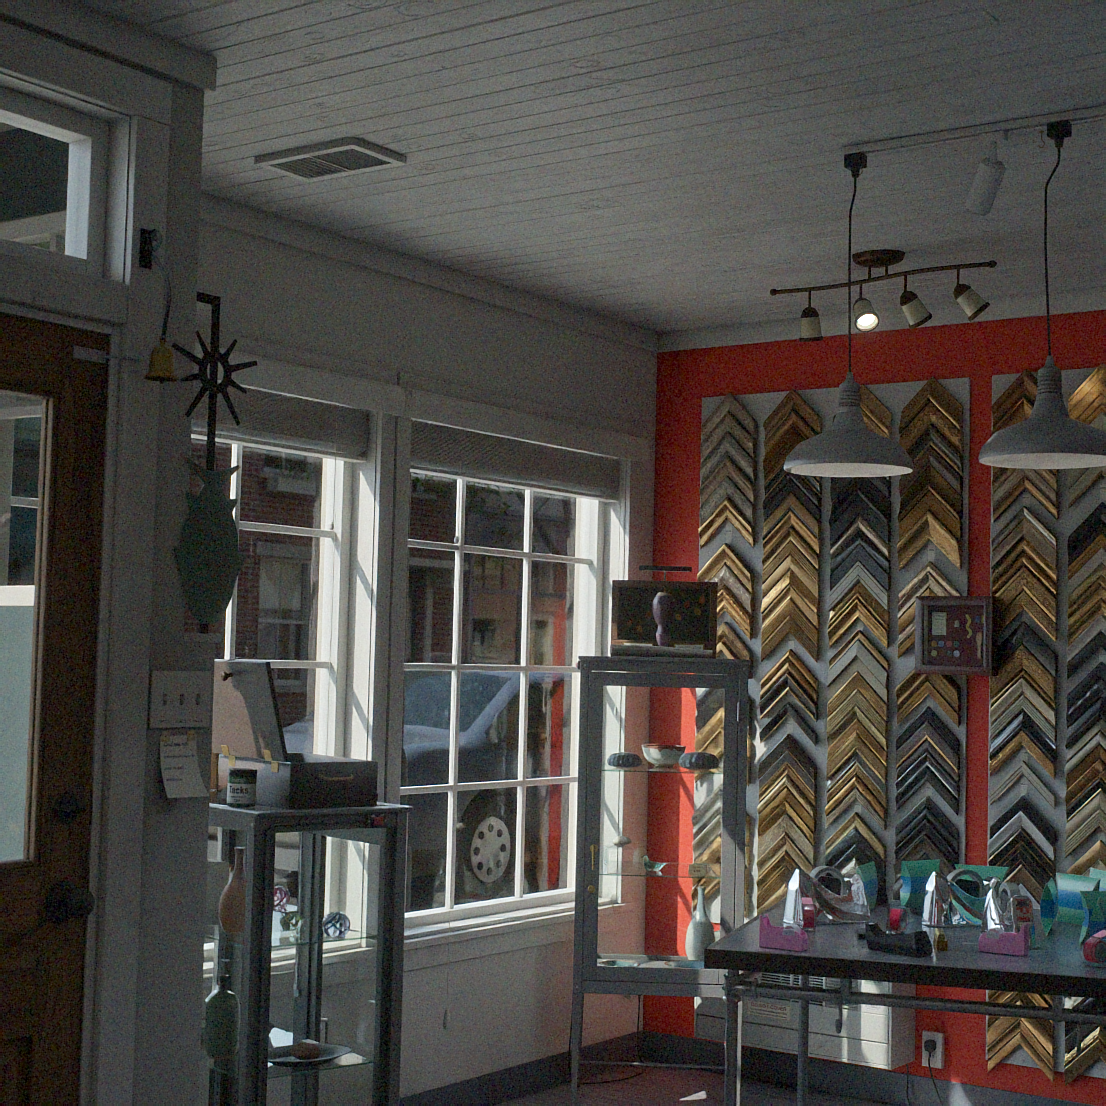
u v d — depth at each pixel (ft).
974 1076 19.396
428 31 11.852
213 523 12.369
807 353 21.171
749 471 21.371
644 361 22.171
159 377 11.816
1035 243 17.270
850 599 20.505
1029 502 19.415
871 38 11.764
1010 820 19.219
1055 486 19.205
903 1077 19.851
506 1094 19.605
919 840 19.796
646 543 22.140
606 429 21.340
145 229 11.891
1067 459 13.563
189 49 12.253
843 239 17.300
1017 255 17.784
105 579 11.660
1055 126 13.224
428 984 18.583
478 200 16.187
